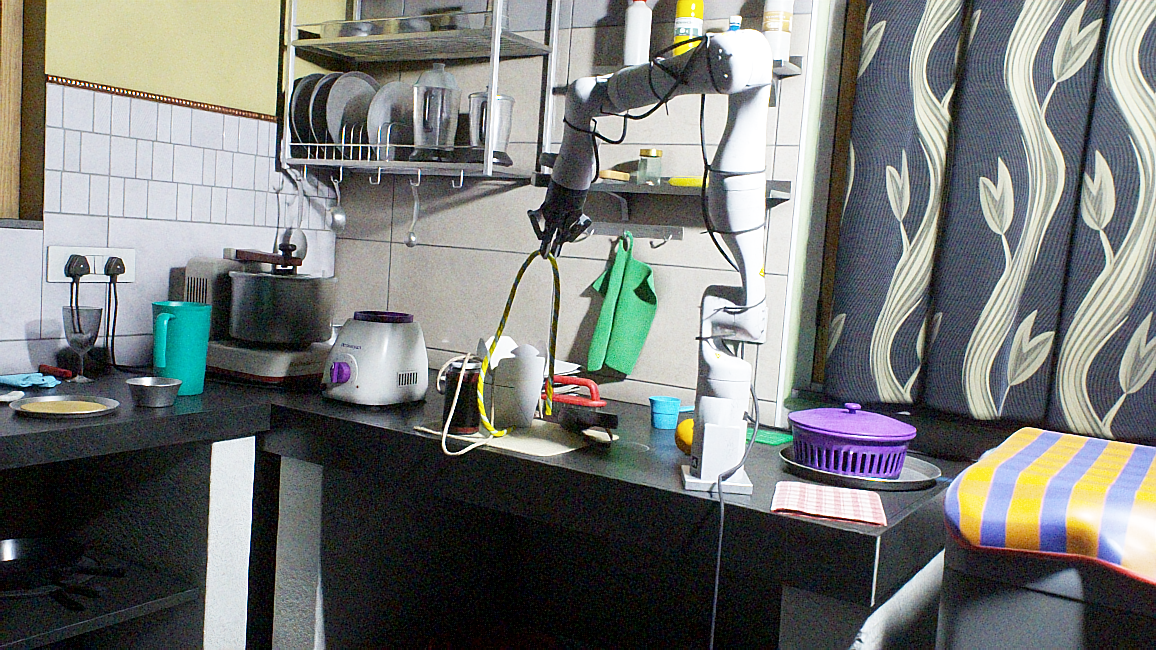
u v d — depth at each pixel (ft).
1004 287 6.544
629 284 8.356
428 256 9.647
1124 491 4.644
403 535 7.951
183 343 7.267
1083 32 6.432
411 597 8.114
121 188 8.298
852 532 5.001
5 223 7.543
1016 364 6.674
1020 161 6.473
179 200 8.755
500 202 9.161
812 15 7.532
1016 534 4.618
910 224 7.005
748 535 5.303
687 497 5.490
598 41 8.547
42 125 7.756
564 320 8.823
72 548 7.449
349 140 9.420
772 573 5.237
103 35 8.063
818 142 7.553
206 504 7.090
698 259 8.104
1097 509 4.527
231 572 7.278
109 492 7.704
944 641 4.873
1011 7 6.432
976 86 6.591
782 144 7.691
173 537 7.305
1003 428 6.834
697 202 8.093
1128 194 6.089
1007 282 6.545
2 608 6.578
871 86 6.847
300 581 7.327
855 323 6.937
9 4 7.746
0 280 7.568
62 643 7.738
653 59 5.340
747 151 5.247
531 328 9.018
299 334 8.089
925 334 7.010
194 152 8.830
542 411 7.770
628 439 6.908
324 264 10.219
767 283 7.791
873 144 6.840
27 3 7.809
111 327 8.351
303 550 7.299
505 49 8.927
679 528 5.523
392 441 6.658
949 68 6.882
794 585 5.174
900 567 5.384
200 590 7.160
